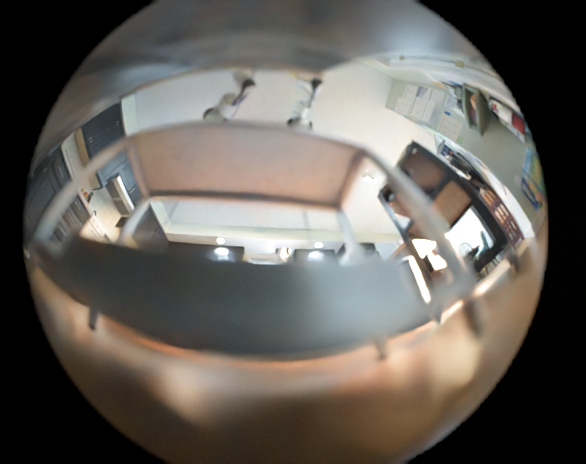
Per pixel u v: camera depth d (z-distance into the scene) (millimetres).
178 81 1164
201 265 196
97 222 896
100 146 849
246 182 696
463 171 934
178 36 71
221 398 164
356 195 2893
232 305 170
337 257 244
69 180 413
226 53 156
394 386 131
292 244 3445
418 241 1384
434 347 216
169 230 2975
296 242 3399
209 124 448
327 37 112
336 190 757
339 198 789
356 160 626
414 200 334
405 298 151
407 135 1885
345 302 194
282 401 176
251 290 188
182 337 83
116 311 72
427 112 906
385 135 1950
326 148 591
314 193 766
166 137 473
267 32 112
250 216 3172
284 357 89
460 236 2665
